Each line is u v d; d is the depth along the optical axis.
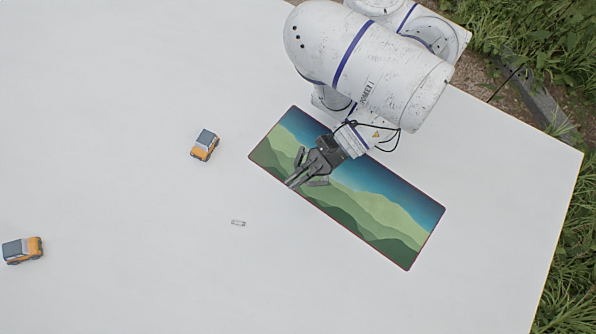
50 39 1.398
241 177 1.273
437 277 1.211
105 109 1.318
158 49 1.420
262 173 1.284
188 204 1.227
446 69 0.645
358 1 1.167
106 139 1.281
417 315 1.166
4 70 1.339
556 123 2.474
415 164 1.342
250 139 1.324
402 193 1.298
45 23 1.420
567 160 1.399
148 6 1.484
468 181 1.336
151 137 1.296
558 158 1.399
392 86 0.646
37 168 1.227
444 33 1.077
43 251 1.141
